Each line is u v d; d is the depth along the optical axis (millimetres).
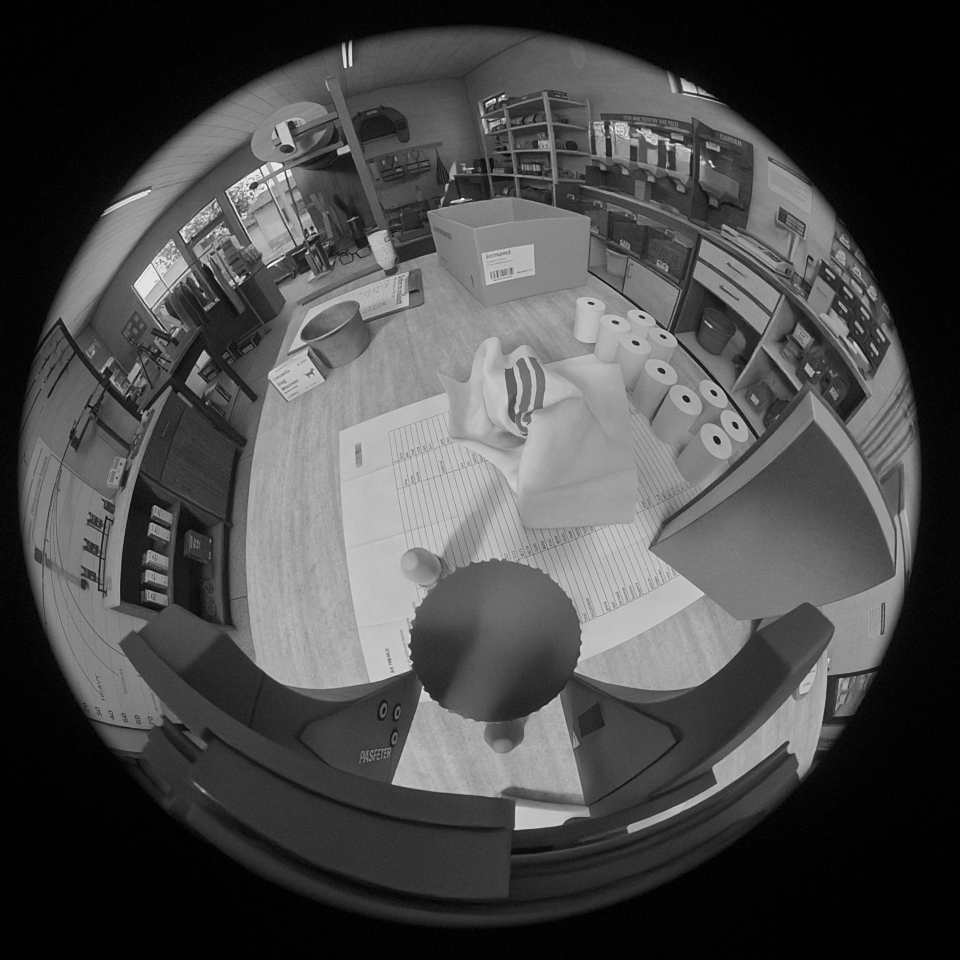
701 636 178
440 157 2736
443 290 495
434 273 549
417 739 181
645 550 230
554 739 166
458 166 2981
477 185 3428
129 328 2200
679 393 234
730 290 785
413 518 282
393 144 2262
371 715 61
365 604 249
